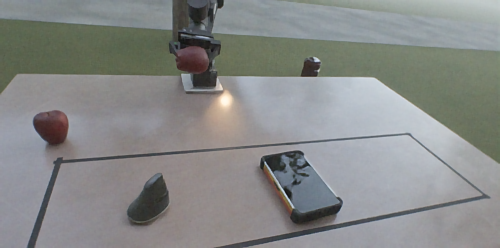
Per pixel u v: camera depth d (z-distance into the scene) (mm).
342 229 676
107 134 837
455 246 684
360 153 952
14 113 852
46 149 749
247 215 669
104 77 1122
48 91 979
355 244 646
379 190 812
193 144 859
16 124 813
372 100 1328
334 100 1266
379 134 1076
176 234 600
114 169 726
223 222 642
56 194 638
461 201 824
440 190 852
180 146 842
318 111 1157
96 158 749
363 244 649
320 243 634
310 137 988
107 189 671
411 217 742
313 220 686
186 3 3573
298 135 987
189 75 1219
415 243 674
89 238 564
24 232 554
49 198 626
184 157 804
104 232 579
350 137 1027
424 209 774
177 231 606
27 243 537
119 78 1134
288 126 1026
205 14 849
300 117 1094
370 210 741
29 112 867
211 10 892
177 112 993
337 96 1307
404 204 779
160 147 825
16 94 935
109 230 584
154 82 1151
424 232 706
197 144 862
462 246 687
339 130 1056
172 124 928
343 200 757
